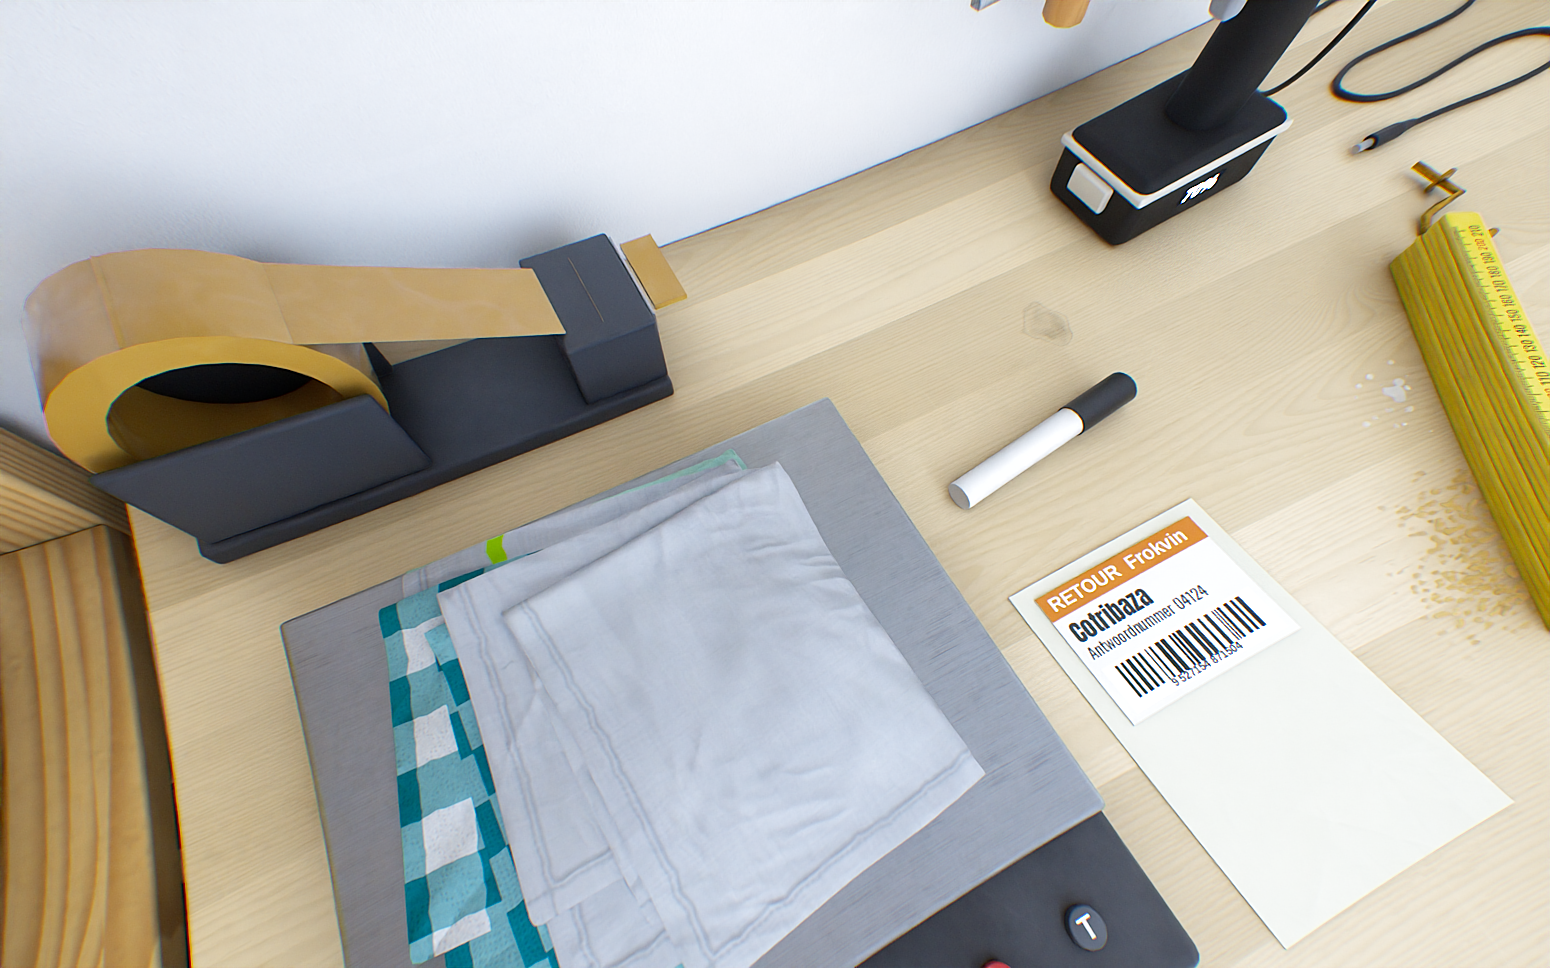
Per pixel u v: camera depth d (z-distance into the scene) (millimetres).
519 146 390
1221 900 316
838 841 287
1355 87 540
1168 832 327
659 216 463
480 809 290
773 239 485
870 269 474
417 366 417
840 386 432
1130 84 548
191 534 356
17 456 382
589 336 371
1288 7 409
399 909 284
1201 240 483
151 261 307
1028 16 485
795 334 450
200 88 322
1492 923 318
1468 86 535
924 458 410
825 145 482
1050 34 507
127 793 352
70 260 353
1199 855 323
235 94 327
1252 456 412
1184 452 413
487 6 338
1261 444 415
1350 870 322
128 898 335
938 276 471
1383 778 338
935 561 347
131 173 336
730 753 291
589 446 412
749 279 469
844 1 414
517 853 279
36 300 306
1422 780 338
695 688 302
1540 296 458
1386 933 314
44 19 293
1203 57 443
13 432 408
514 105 374
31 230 340
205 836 325
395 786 302
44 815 349
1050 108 539
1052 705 349
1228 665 357
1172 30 565
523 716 299
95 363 288
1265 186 502
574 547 326
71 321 295
